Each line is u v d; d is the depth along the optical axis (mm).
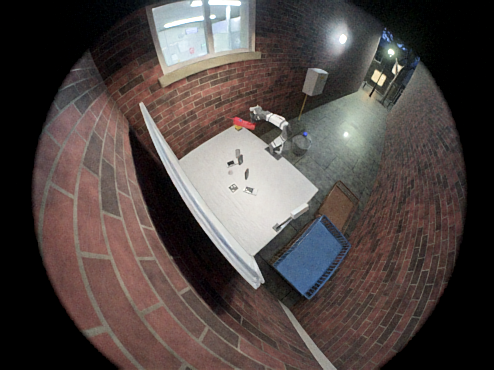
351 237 1613
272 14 425
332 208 1855
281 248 1664
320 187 2009
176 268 325
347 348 252
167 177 1190
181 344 101
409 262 374
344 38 821
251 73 1138
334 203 1887
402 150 1319
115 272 116
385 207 1207
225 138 1439
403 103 1752
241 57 845
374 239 1050
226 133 1472
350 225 1753
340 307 707
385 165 1905
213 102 1205
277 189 1198
